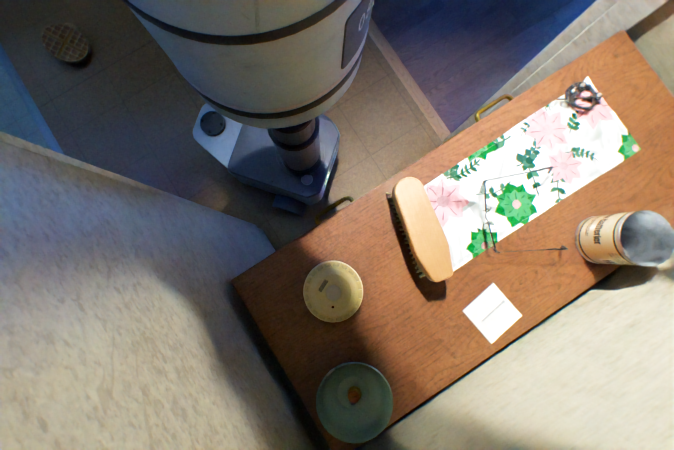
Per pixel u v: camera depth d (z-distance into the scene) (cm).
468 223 49.1
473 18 137.6
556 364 40.2
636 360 34.0
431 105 134.0
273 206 120.1
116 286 27.4
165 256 38.8
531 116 50.6
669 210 49.4
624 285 46.3
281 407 44.5
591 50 51.8
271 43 29.1
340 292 44.3
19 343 17.4
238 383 37.2
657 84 51.3
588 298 48.5
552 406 35.0
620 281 47.7
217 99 41.8
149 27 30.9
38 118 132.6
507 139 50.2
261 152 107.3
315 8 27.1
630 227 47.0
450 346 47.5
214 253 56.5
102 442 18.4
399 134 132.9
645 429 27.5
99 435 18.5
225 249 64.2
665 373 30.9
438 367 47.2
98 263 27.0
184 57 33.1
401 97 134.3
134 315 27.4
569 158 50.0
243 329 48.3
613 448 27.6
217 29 26.7
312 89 40.0
